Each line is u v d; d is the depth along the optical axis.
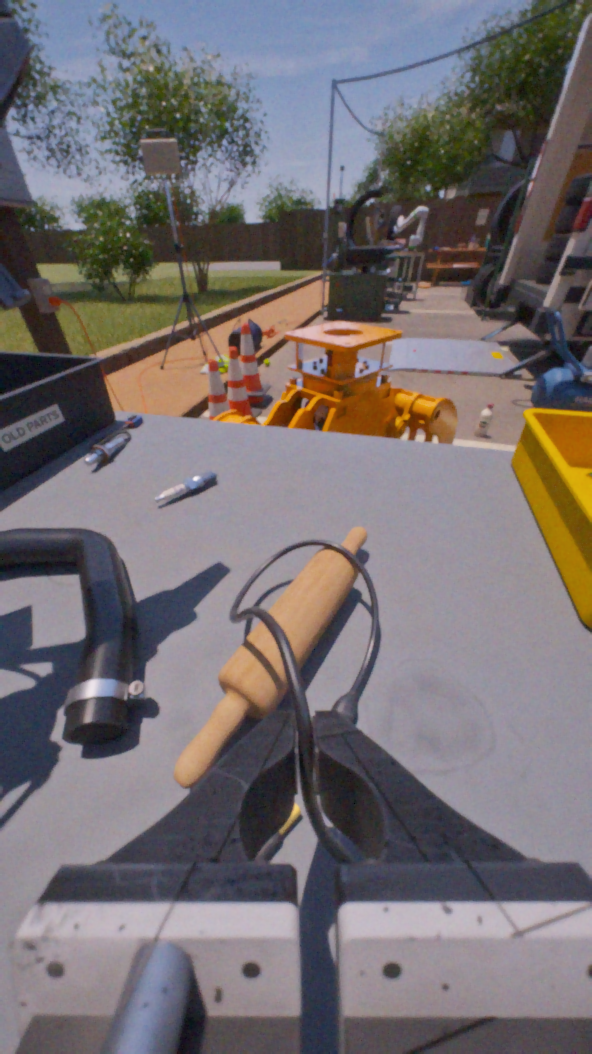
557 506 0.319
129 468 0.465
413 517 0.372
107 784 0.192
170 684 0.235
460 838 0.071
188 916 0.050
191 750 0.178
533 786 0.188
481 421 2.110
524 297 3.260
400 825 0.074
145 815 0.181
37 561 0.308
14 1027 0.133
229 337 3.368
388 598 0.288
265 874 0.056
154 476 0.447
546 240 3.503
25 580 0.311
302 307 5.938
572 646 0.251
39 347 1.575
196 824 0.076
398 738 0.207
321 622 0.235
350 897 0.052
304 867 0.165
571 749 0.201
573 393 1.958
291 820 0.173
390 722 0.214
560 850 0.168
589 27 2.671
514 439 2.133
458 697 0.225
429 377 3.120
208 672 0.241
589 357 1.940
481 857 0.067
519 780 0.190
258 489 0.419
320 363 1.187
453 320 5.269
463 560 0.321
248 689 0.192
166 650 0.255
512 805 0.182
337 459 0.473
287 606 0.233
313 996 0.137
